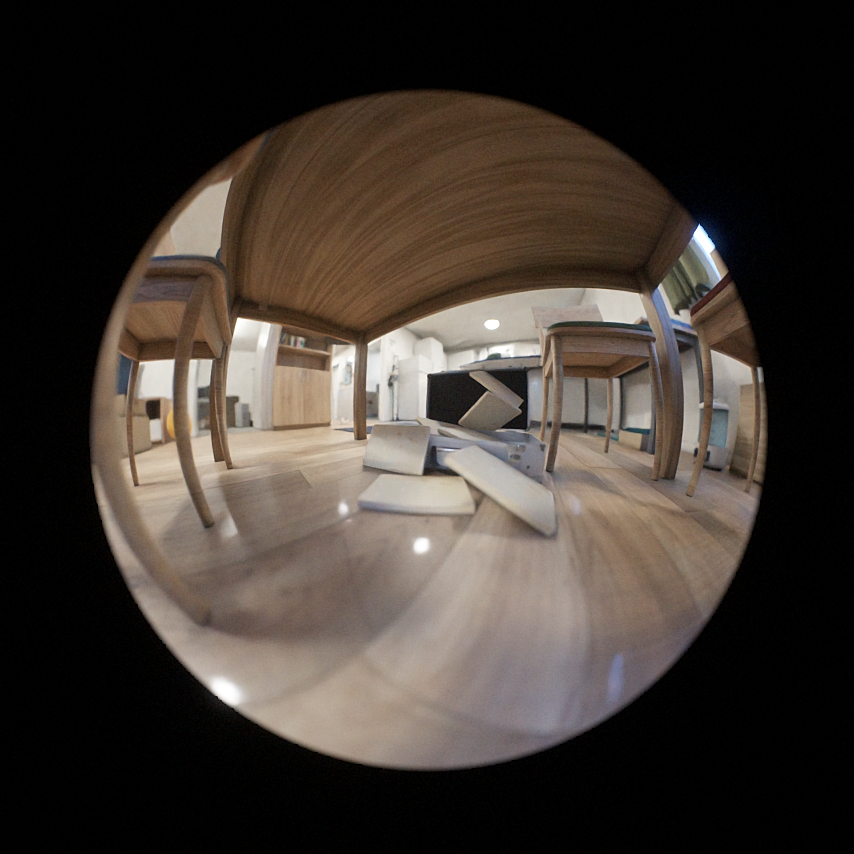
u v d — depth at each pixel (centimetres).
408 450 42.4
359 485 32.7
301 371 154.3
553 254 23.4
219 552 5.7
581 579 7.5
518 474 28.5
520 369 54.7
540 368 182.5
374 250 30.5
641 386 69.8
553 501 21.9
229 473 24.7
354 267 36.2
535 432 136.9
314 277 35.3
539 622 5.3
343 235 22.0
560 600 6.5
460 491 28.9
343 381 441.2
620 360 32.2
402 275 43.8
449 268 40.3
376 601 8.8
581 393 156.5
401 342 346.4
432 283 48.8
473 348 458.8
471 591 10.0
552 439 37.2
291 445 69.5
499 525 19.5
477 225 21.3
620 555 7.2
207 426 131.9
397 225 22.2
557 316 57.5
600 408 141.8
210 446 45.2
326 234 19.7
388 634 5.9
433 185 10.2
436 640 5.6
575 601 5.6
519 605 7.5
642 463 28.2
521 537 16.3
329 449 65.6
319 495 26.1
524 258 29.4
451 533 18.9
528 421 52.8
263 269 20.7
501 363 178.3
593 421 149.5
